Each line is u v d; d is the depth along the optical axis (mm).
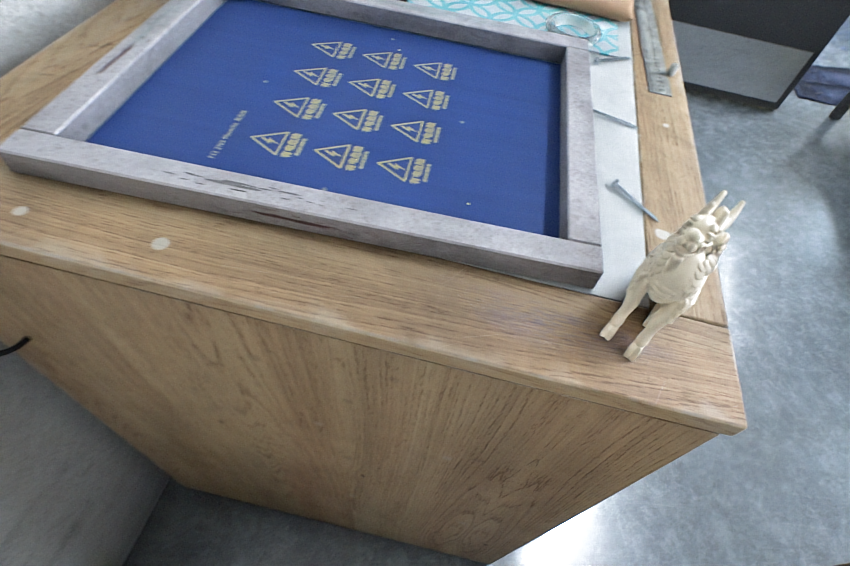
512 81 586
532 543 1088
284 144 466
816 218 1921
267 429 597
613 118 559
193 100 488
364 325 358
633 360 367
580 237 406
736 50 2198
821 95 2537
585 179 453
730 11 2085
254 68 534
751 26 2113
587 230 412
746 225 1841
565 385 352
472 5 688
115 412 685
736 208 313
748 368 1447
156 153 437
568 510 603
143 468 960
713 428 357
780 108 2414
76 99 430
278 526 1046
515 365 354
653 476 1214
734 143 2171
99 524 863
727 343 390
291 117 491
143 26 512
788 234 1841
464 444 494
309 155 461
